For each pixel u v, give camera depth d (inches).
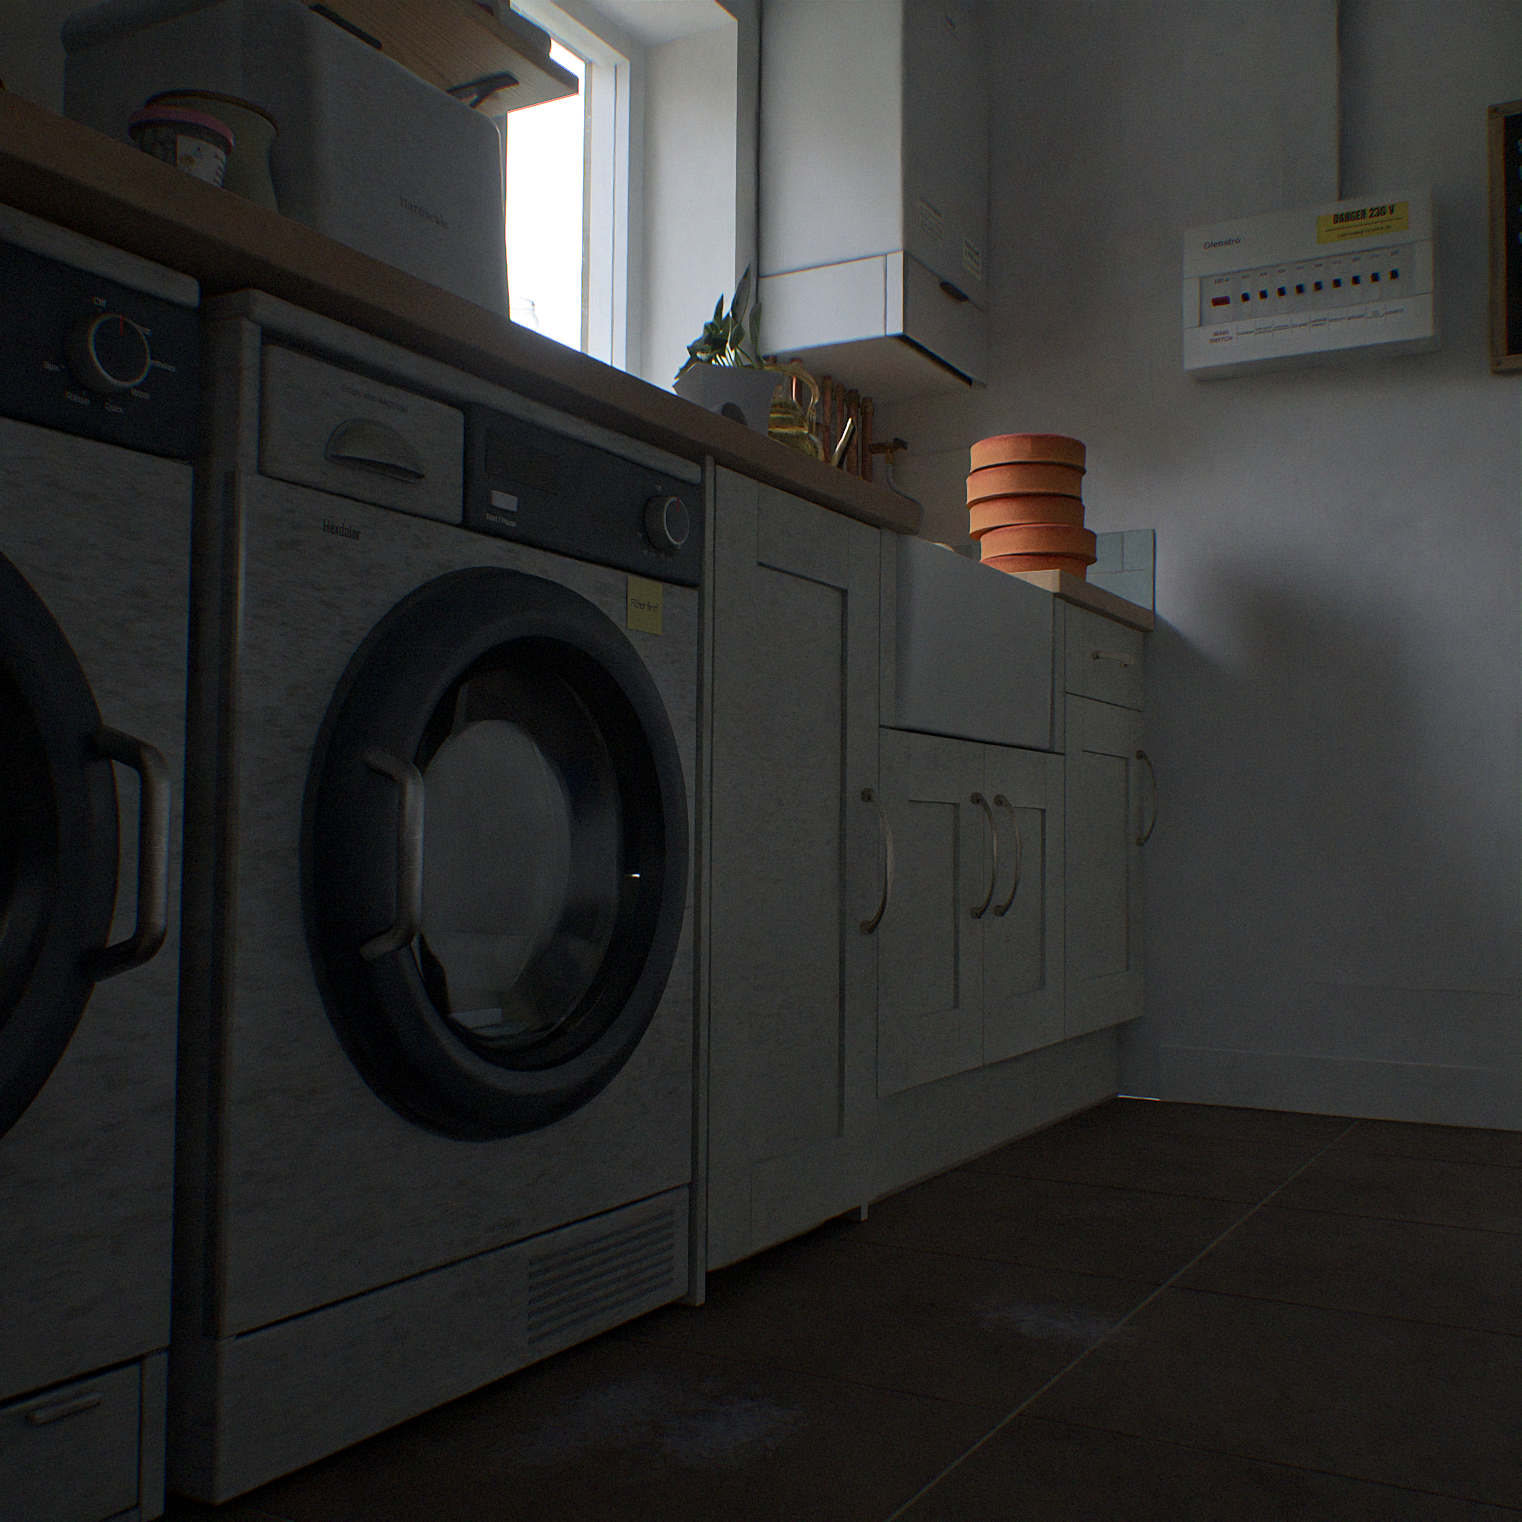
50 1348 39.51
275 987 44.98
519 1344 54.27
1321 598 113.23
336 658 47.22
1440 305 110.30
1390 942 109.96
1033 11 125.86
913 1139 86.97
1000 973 93.03
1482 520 108.37
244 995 44.00
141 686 42.16
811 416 80.11
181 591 43.33
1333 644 112.69
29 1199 39.07
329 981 47.29
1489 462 108.33
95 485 41.02
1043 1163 93.26
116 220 41.20
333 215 50.70
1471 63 110.05
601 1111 58.46
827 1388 54.55
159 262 44.19
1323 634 113.05
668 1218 62.35
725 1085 66.07
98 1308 40.72
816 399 79.02
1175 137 119.87
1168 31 120.51
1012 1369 56.69
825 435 121.58
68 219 41.17
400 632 48.30
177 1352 43.97
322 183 50.59
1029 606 97.08
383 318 48.78
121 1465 41.34
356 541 48.02
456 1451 48.63
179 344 43.16
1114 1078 117.97
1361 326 109.15
